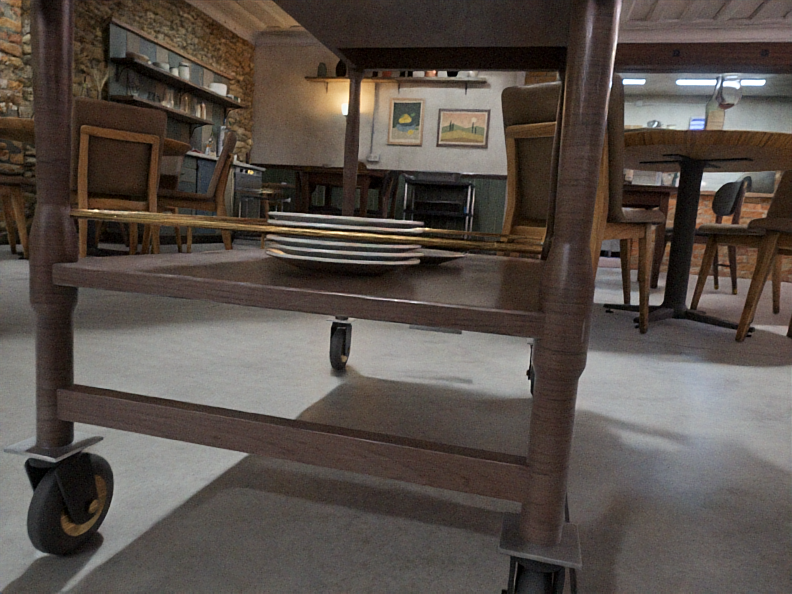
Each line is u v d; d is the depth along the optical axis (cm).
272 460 82.9
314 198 749.8
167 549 59.6
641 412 118.2
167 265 55.9
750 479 87.9
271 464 81.6
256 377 124.2
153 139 289.8
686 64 626.3
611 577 60.1
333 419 101.6
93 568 55.7
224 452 84.6
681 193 240.9
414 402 114.4
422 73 698.8
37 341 52.6
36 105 49.9
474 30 94.0
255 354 144.4
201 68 629.7
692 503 78.5
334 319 132.6
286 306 45.9
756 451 100.2
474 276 67.7
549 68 116.1
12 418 91.9
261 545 61.5
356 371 134.8
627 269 288.0
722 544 68.3
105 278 50.0
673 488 82.8
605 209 180.1
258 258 72.3
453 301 43.8
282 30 717.5
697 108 982.5
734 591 59.1
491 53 118.6
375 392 119.3
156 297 223.7
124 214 50.3
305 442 47.4
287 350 151.0
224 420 49.1
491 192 692.1
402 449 45.3
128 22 527.5
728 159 227.9
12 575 53.9
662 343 199.5
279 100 748.6
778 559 65.8
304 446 47.4
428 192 711.3
